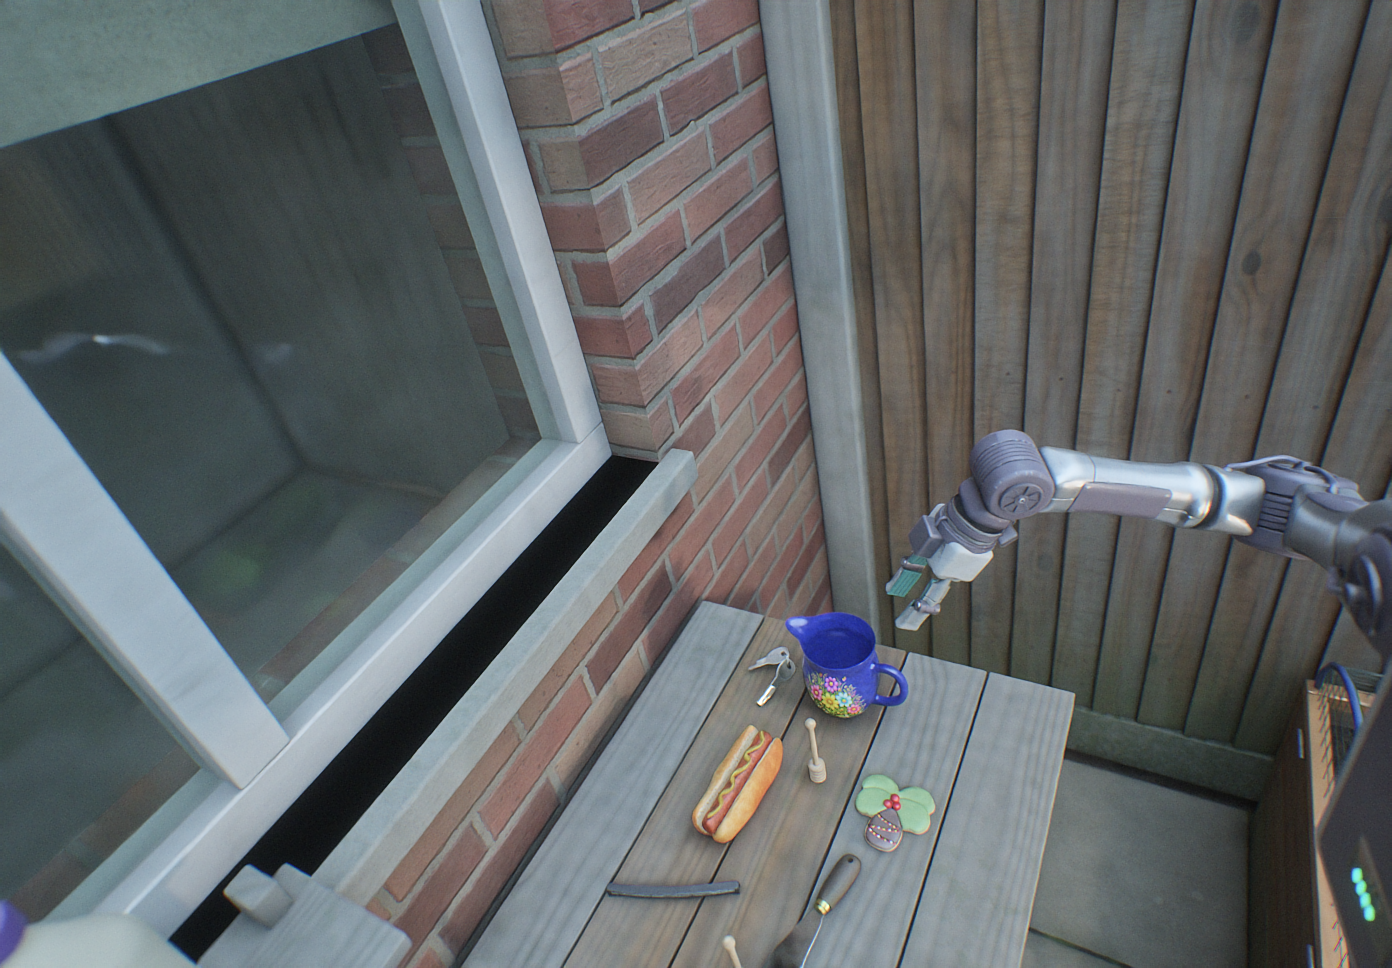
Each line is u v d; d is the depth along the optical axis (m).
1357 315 1.150
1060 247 1.280
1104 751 1.871
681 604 1.308
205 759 0.763
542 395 1.128
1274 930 1.369
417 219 1.567
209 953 0.650
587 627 1.088
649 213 1.077
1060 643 1.750
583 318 1.092
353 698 0.868
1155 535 1.499
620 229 1.027
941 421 1.569
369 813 0.798
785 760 1.070
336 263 1.763
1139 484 0.845
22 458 0.582
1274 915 1.385
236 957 0.643
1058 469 0.838
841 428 1.646
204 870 0.747
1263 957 1.416
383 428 2.063
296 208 1.717
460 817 0.921
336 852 0.769
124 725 1.668
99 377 1.891
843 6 1.227
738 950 0.892
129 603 0.658
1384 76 0.989
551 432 1.166
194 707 0.718
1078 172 1.208
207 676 0.724
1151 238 1.216
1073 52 1.121
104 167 1.840
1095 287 1.287
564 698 1.065
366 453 2.176
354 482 2.267
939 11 1.168
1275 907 1.386
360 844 0.772
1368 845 0.526
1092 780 1.850
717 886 0.939
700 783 1.066
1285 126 1.060
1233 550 1.437
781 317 1.484
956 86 1.217
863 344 1.555
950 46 1.189
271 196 1.733
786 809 1.015
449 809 0.904
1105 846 1.729
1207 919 1.586
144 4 0.706
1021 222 1.289
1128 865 1.691
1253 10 1.012
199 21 0.745
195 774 0.799
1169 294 1.243
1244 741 1.674
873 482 1.741
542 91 0.916
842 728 1.093
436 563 0.997
